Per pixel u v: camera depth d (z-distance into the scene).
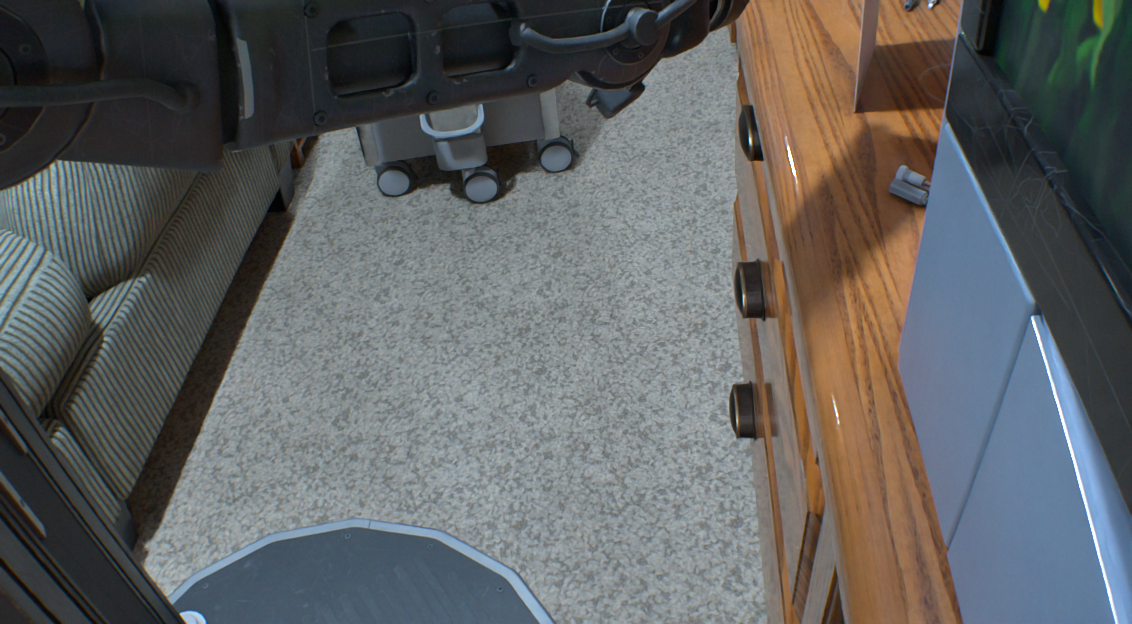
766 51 0.734
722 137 1.994
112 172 1.202
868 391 0.451
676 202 1.826
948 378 0.368
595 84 0.402
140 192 1.251
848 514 0.404
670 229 1.761
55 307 1.079
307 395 1.513
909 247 0.532
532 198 1.882
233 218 1.597
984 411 0.324
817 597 0.674
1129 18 0.214
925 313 0.400
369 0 0.320
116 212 1.217
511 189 1.914
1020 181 0.280
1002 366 0.305
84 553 0.572
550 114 1.842
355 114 0.335
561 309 1.617
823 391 0.462
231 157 1.591
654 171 1.916
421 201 1.913
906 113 0.645
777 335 0.905
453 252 1.770
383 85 0.353
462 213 1.865
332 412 1.478
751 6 0.804
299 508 1.335
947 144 0.358
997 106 0.296
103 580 0.586
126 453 1.229
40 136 0.257
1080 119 0.247
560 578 1.210
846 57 0.716
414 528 0.996
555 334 1.570
